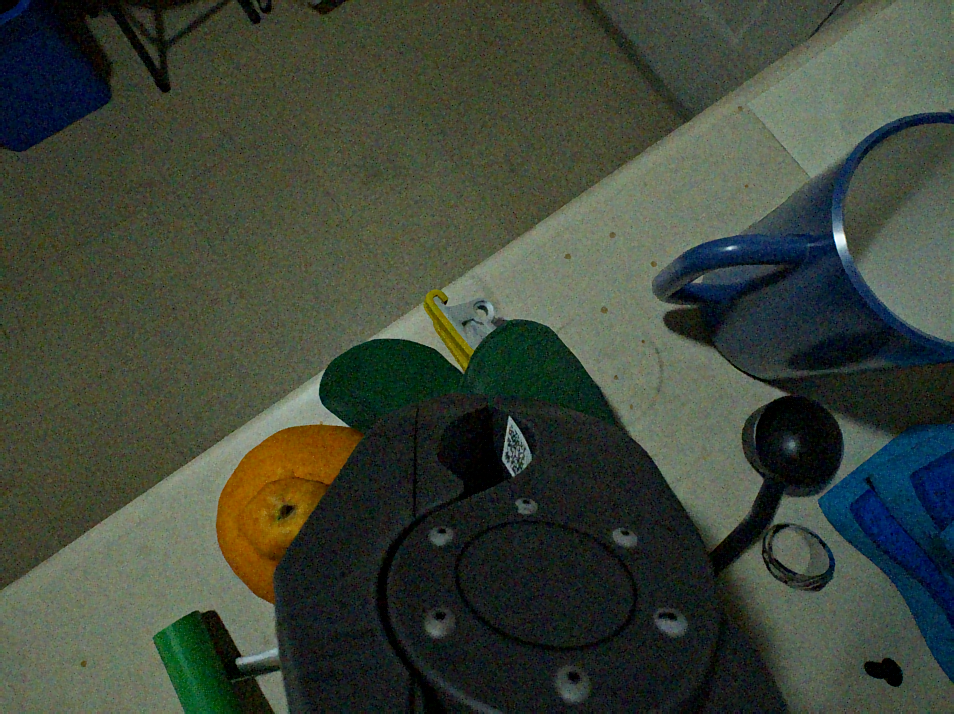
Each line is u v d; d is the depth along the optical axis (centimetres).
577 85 128.5
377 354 23.7
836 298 16.0
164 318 115.9
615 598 6.3
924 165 18.1
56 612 21.8
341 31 129.5
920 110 26.8
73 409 112.0
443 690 5.1
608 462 9.9
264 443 18.5
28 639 21.6
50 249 118.0
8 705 21.1
